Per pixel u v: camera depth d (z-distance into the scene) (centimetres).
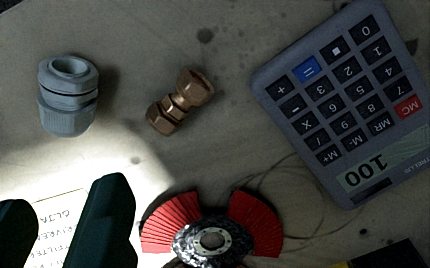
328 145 27.2
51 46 24.2
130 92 26.1
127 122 27.2
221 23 24.0
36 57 24.5
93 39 24.1
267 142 28.7
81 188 29.9
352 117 25.9
